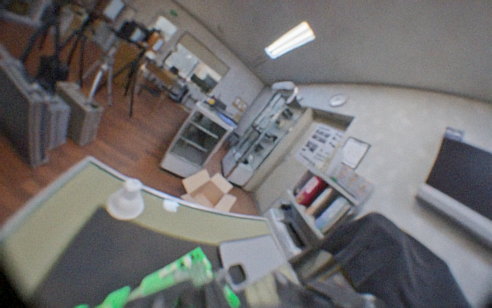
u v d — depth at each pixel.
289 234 0.809
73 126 0.416
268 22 1.491
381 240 0.332
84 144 0.510
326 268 0.571
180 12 2.443
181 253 0.104
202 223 0.173
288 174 1.731
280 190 1.662
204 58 3.286
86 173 0.080
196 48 3.087
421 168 0.473
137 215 0.103
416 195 0.400
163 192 0.890
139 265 0.059
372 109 1.028
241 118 4.235
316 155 1.558
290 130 1.876
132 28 0.656
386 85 0.986
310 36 1.353
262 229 0.254
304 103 1.797
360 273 0.275
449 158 0.296
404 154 0.619
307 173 1.044
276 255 0.185
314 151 1.619
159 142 1.399
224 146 3.170
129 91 1.653
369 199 0.680
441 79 0.413
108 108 0.985
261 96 3.988
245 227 0.229
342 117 1.393
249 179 1.920
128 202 0.094
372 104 1.051
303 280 0.598
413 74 0.632
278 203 1.001
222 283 0.060
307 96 2.065
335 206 0.643
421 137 0.546
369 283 0.226
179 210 0.164
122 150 0.836
